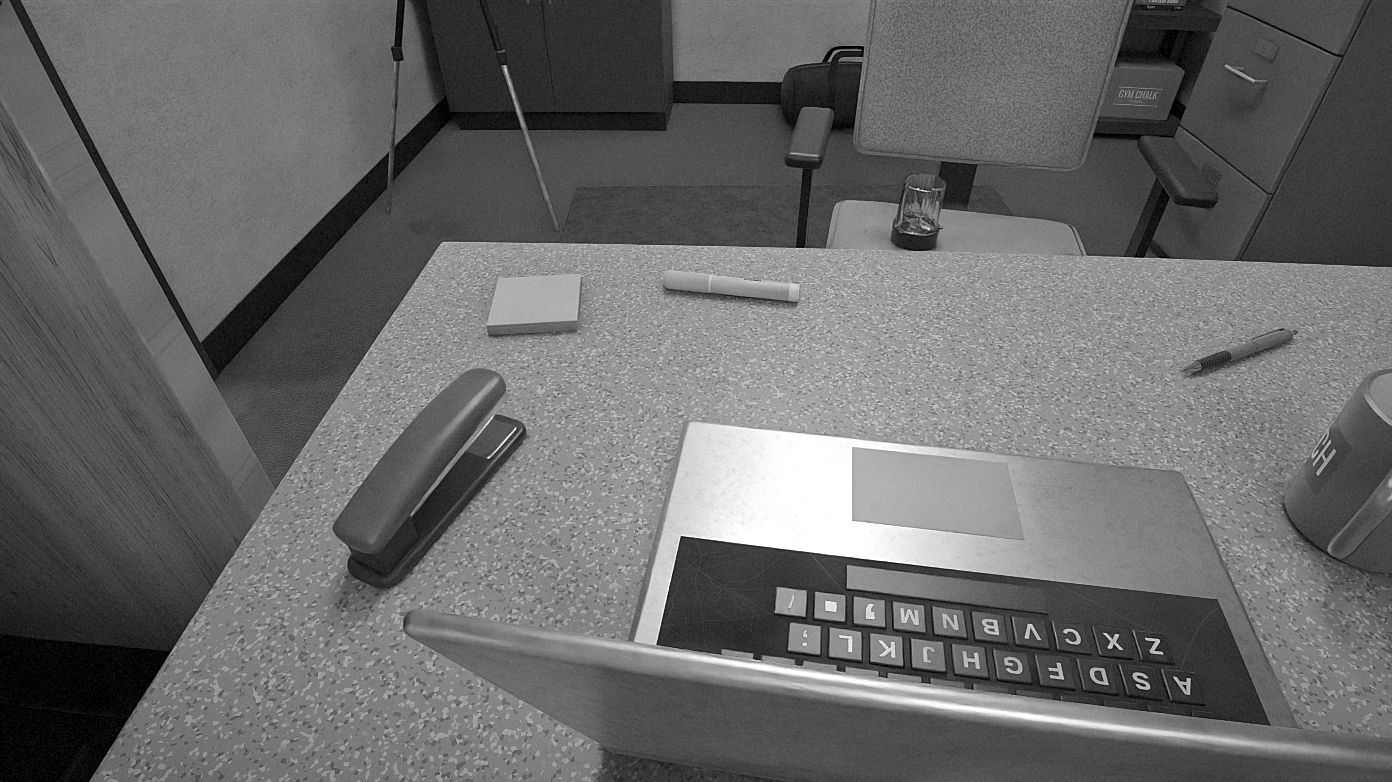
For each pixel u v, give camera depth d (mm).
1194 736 116
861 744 169
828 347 578
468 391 449
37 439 645
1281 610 385
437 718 347
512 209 2427
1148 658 348
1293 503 430
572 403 529
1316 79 1496
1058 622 365
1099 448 486
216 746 336
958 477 446
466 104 2882
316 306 1980
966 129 1293
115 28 1394
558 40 2701
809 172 1191
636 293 643
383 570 402
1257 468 469
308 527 440
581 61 2747
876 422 509
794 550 404
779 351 575
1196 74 2849
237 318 1808
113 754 331
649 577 392
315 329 1893
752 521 421
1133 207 2404
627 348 580
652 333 596
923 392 534
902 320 607
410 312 625
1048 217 2347
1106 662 347
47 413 620
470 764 330
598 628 386
